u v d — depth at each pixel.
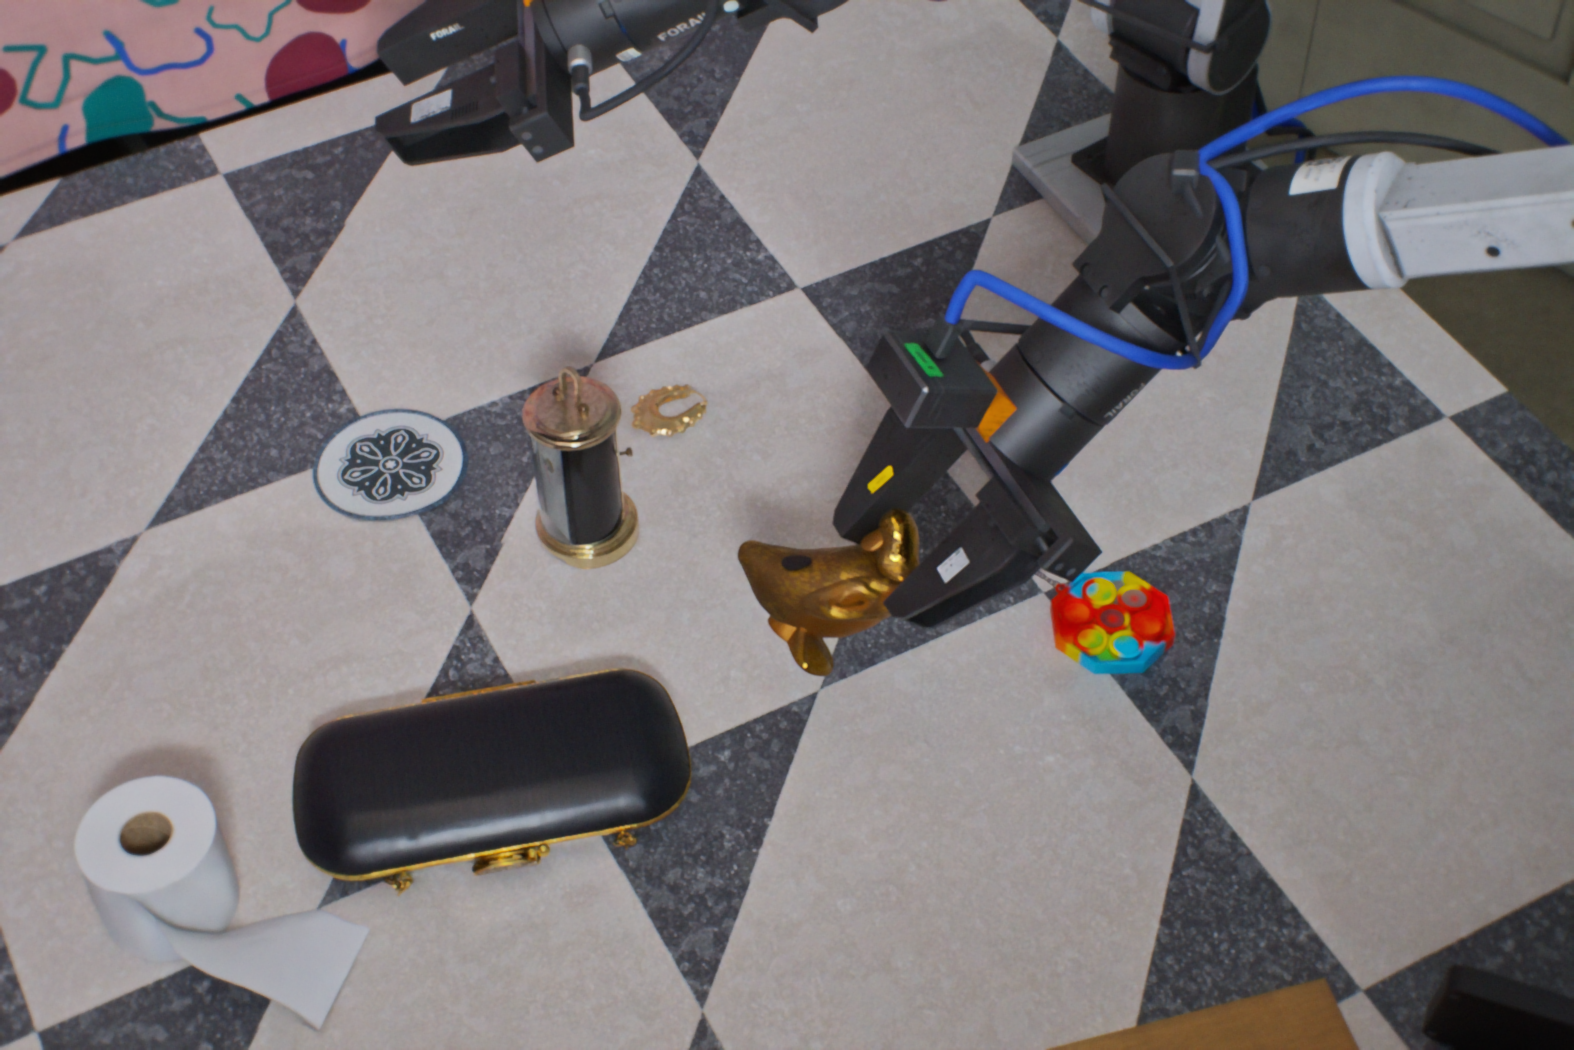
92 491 1.287
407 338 1.370
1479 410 1.322
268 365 1.355
